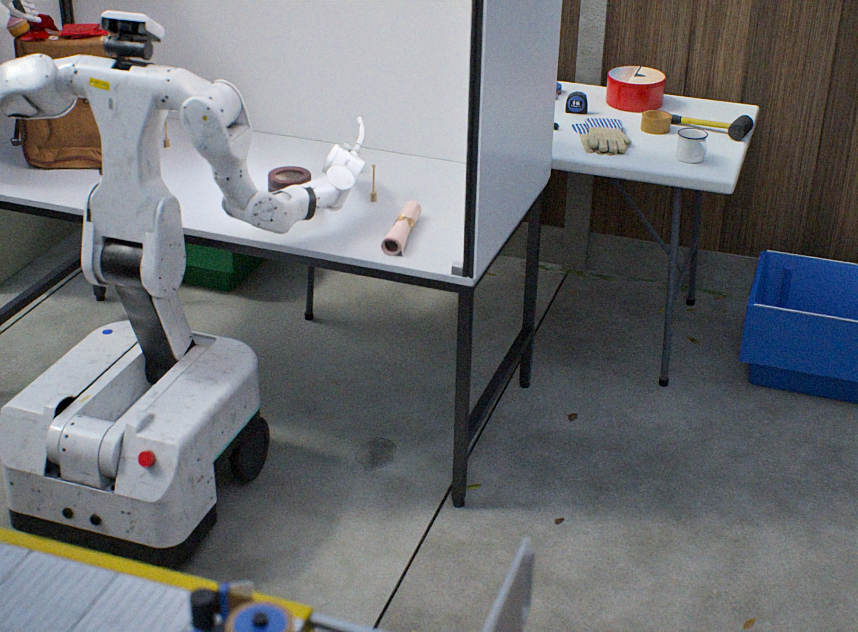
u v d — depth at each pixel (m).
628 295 4.660
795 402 4.044
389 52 3.786
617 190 4.668
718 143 3.954
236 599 1.818
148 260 3.161
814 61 4.239
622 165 3.786
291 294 4.620
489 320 4.477
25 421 3.239
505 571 3.306
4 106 3.132
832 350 3.939
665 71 4.416
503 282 4.733
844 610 3.199
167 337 3.398
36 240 4.795
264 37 3.907
